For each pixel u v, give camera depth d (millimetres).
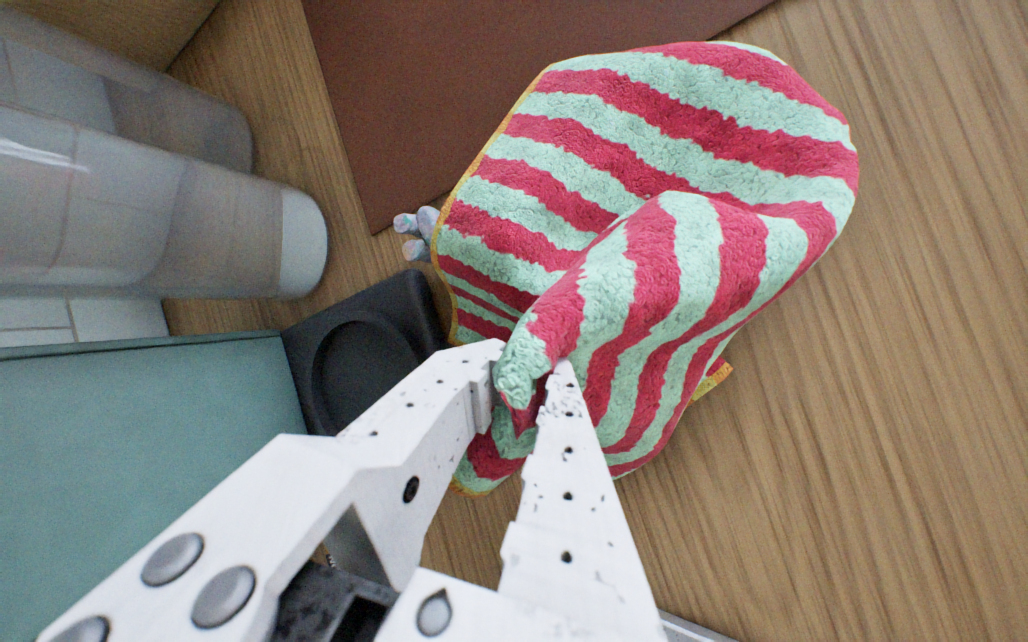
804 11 153
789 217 115
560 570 52
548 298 97
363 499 58
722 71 143
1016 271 134
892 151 145
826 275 157
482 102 214
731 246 103
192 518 50
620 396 124
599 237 157
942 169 140
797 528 168
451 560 252
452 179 226
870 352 153
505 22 204
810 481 165
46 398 172
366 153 253
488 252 161
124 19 298
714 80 144
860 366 154
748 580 178
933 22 138
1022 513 138
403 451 70
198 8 306
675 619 190
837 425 159
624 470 177
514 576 51
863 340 153
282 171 293
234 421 236
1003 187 134
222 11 308
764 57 140
